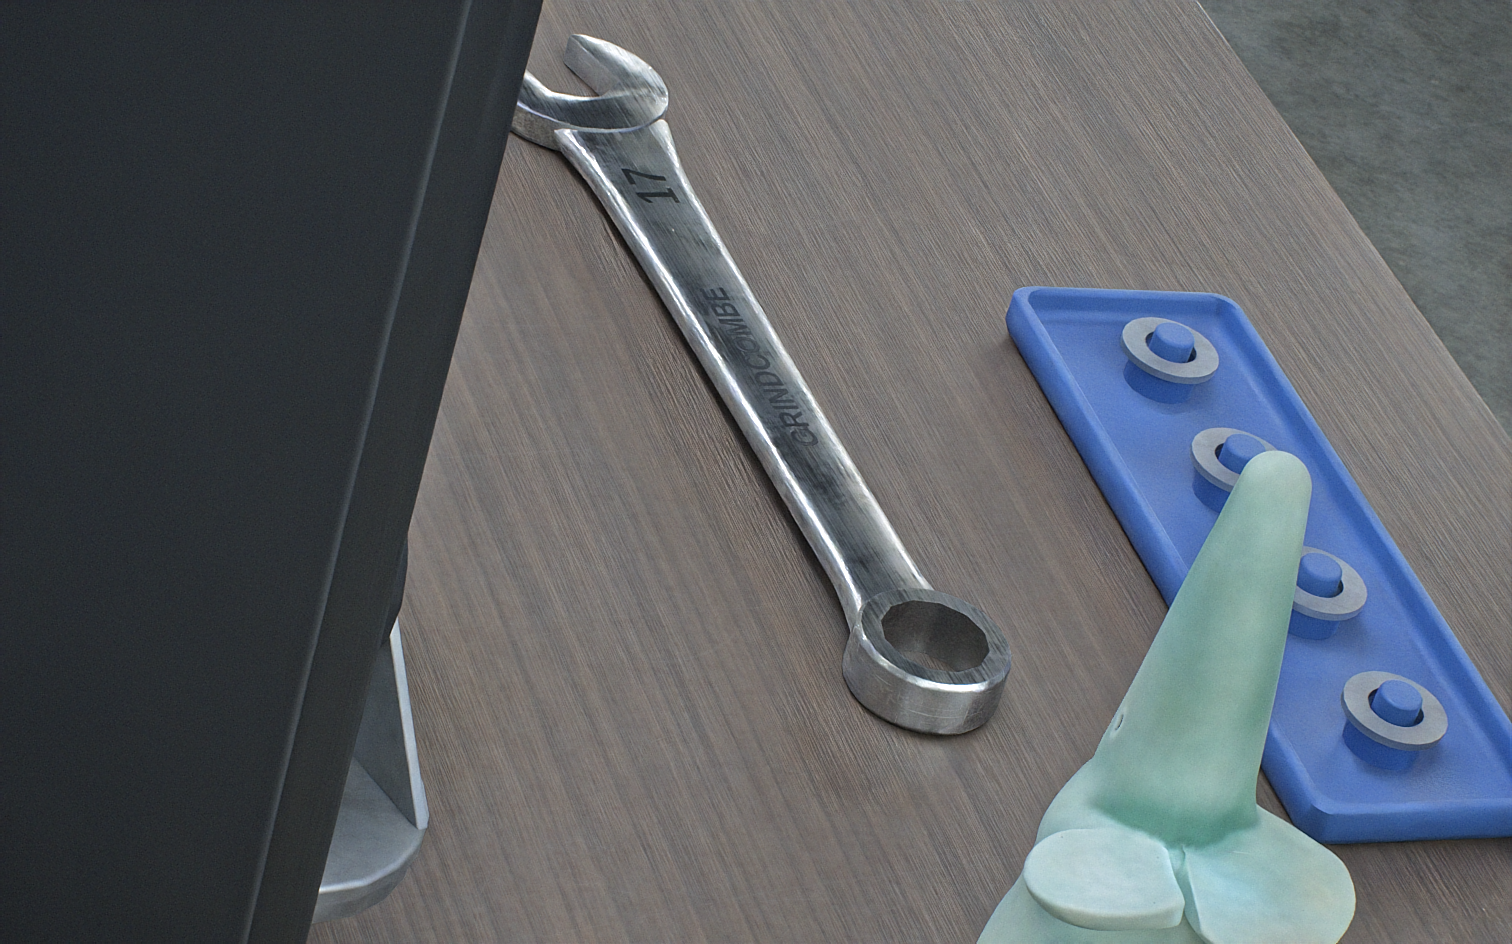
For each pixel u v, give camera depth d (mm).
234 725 439
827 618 710
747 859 652
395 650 576
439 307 410
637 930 632
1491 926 686
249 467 419
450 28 389
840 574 709
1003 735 696
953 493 751
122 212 399
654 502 725
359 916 618
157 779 443
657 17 870
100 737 439
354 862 571
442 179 400
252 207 400
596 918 632
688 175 820
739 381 750
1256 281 843
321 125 395
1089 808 580
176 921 456
